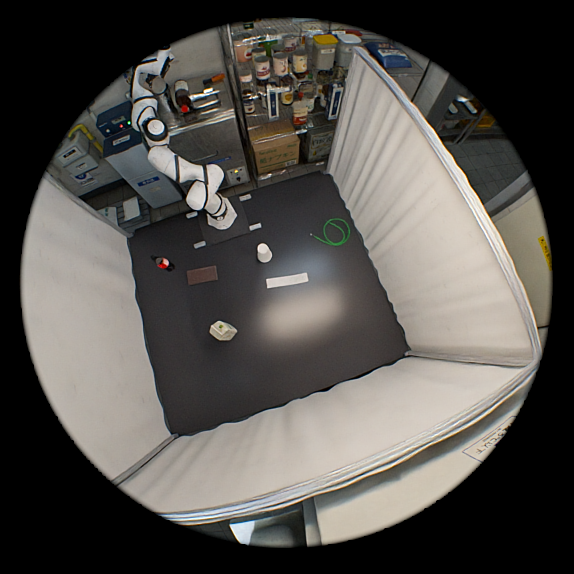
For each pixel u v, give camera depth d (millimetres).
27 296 620
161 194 2130
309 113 2004
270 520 595
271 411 1183
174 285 1387
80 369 783
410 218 939
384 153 941
